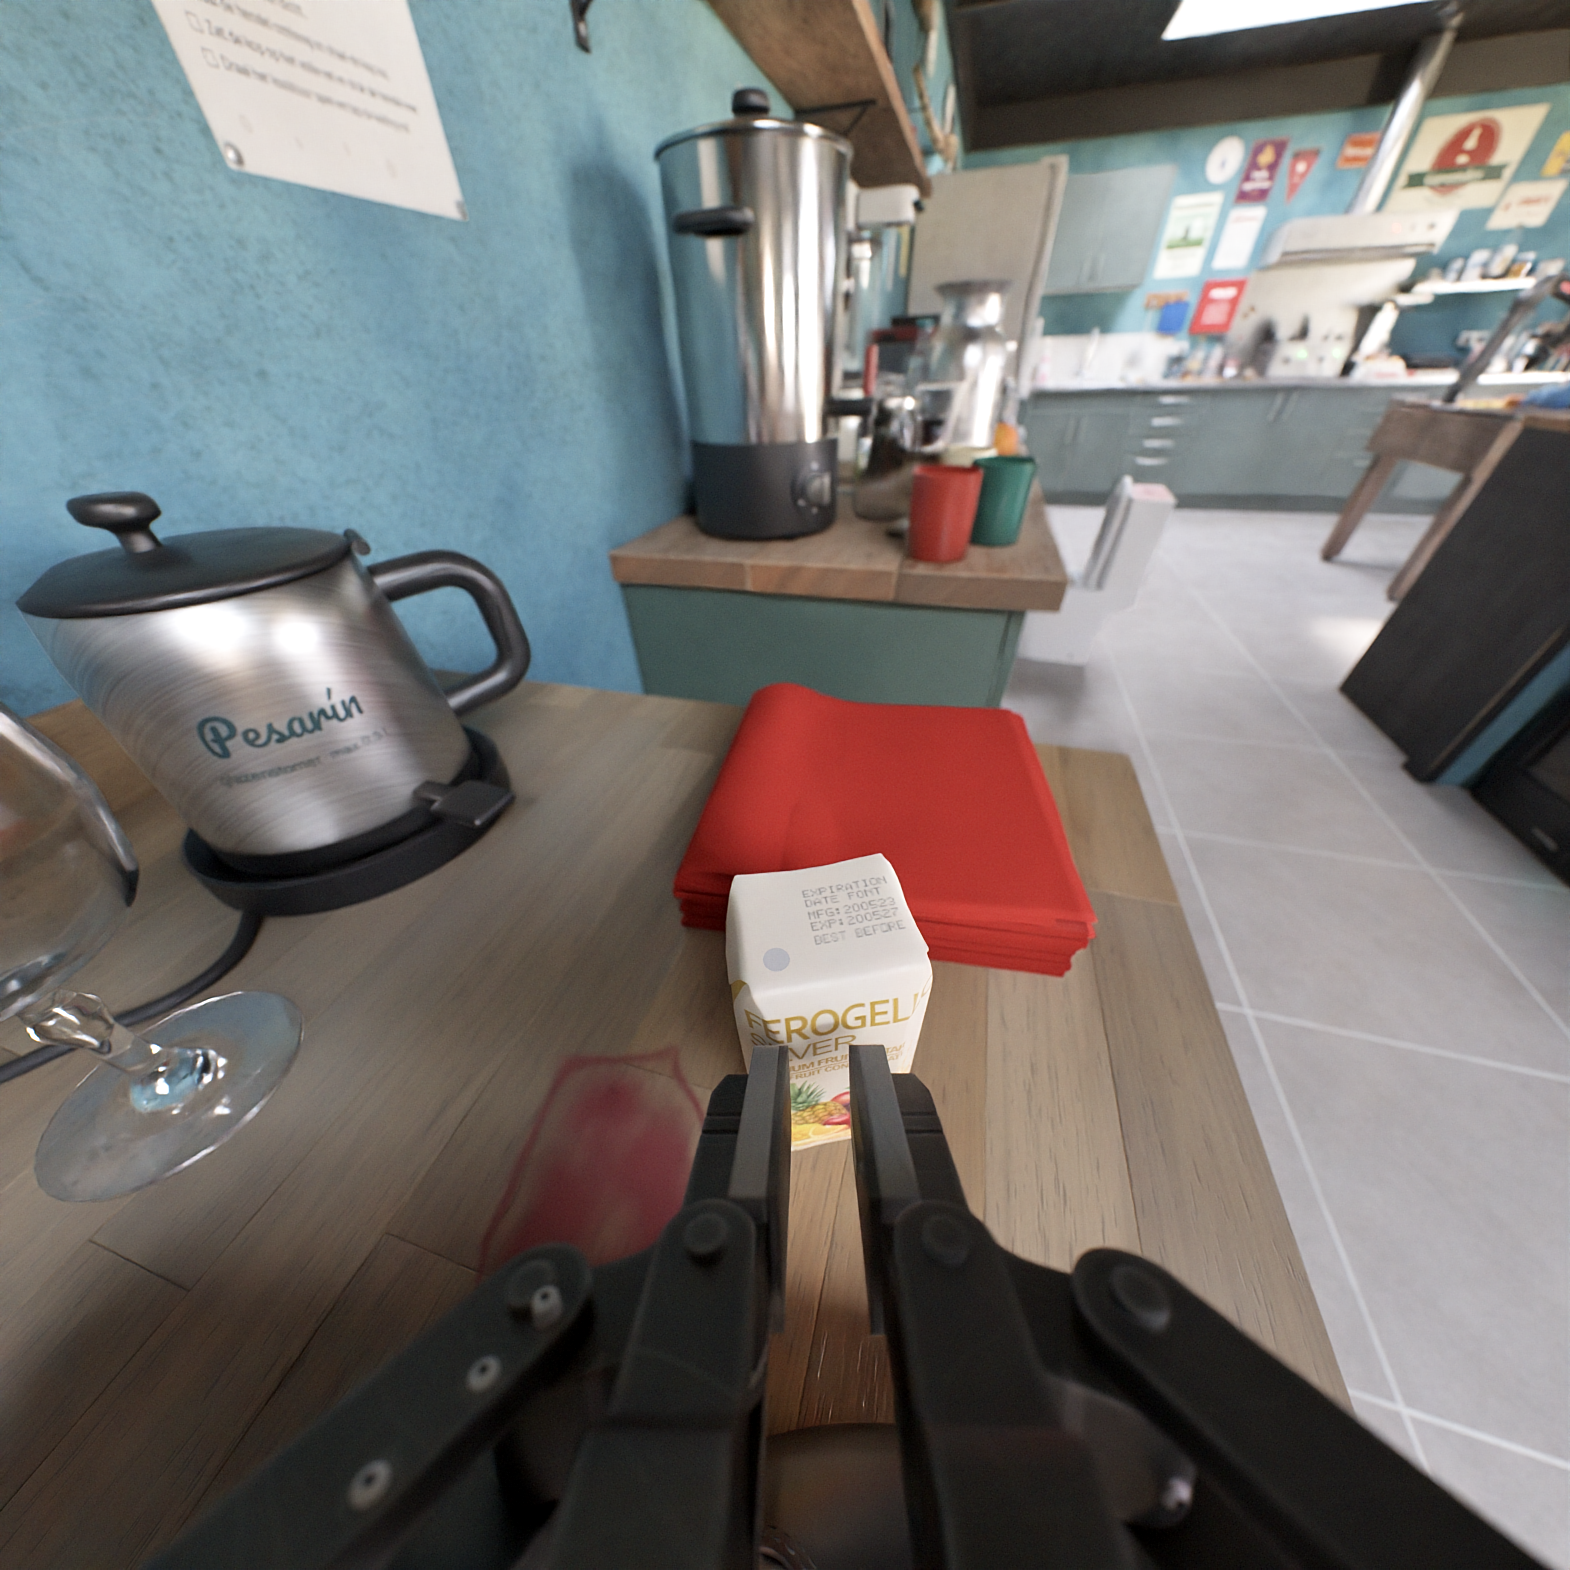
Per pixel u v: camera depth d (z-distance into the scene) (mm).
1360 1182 912
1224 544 3890
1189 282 4207
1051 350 4657
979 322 983
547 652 674
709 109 813
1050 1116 181
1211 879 1440
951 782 270
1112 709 2138
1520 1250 839
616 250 672
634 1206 164
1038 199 2370
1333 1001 1164
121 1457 129
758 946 115
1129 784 318
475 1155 176
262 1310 148
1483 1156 936
